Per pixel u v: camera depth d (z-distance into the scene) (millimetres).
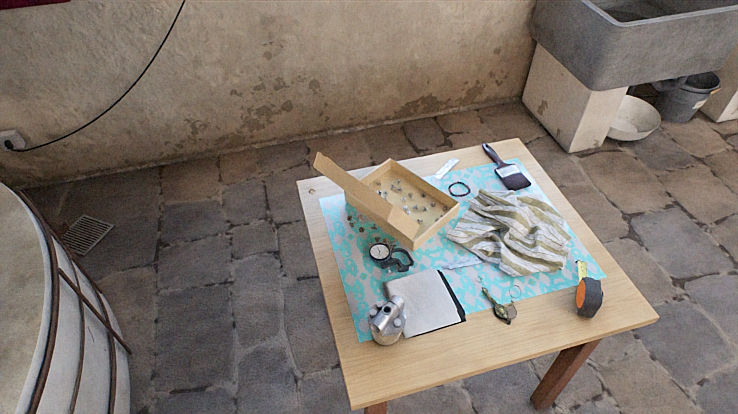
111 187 2478
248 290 2033
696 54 2223
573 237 1301
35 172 2436
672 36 2098
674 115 2784
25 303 1307
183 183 2493
